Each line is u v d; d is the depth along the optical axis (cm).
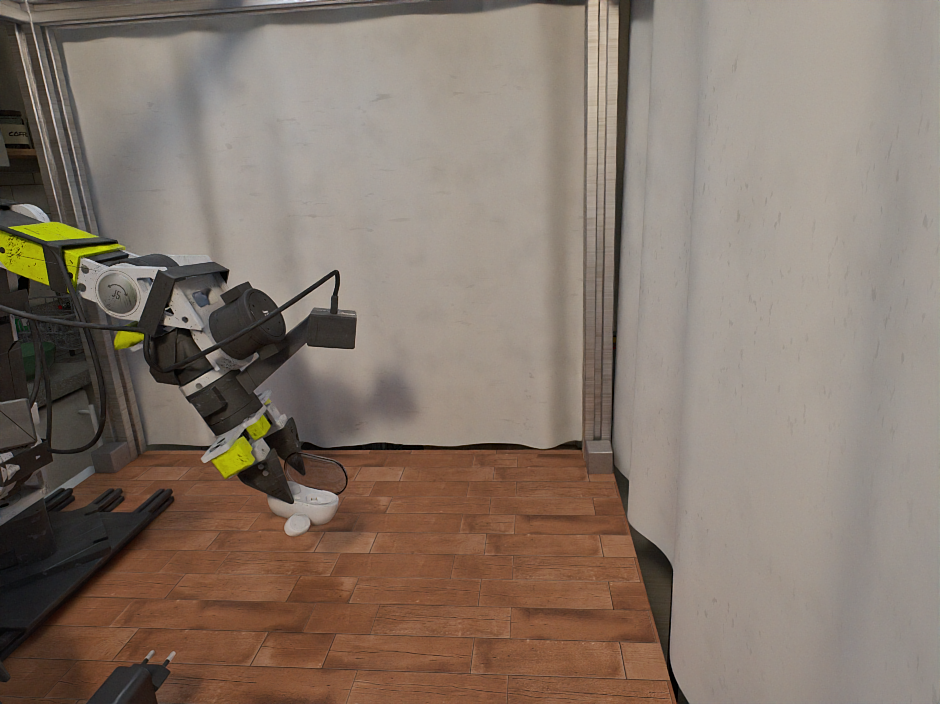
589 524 75.5
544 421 94.9
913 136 22.3
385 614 61.8
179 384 57.9
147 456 100.3
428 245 89.6
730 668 43.3
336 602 63.9
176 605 64.6
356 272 93.0
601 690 51.7
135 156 89.9
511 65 81.9
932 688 20.2
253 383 60.0
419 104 84.0
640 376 69.5
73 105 89.1
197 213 93.4
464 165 86.7
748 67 36.0
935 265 20.5
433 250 89.7
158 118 88.7
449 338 93.6
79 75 87.8
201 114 87.2
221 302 59.6
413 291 92.1
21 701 53.4
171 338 56.1
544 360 92.1
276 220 91.9
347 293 93.7
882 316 24.9
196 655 57.6
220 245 92.7
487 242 89.8
